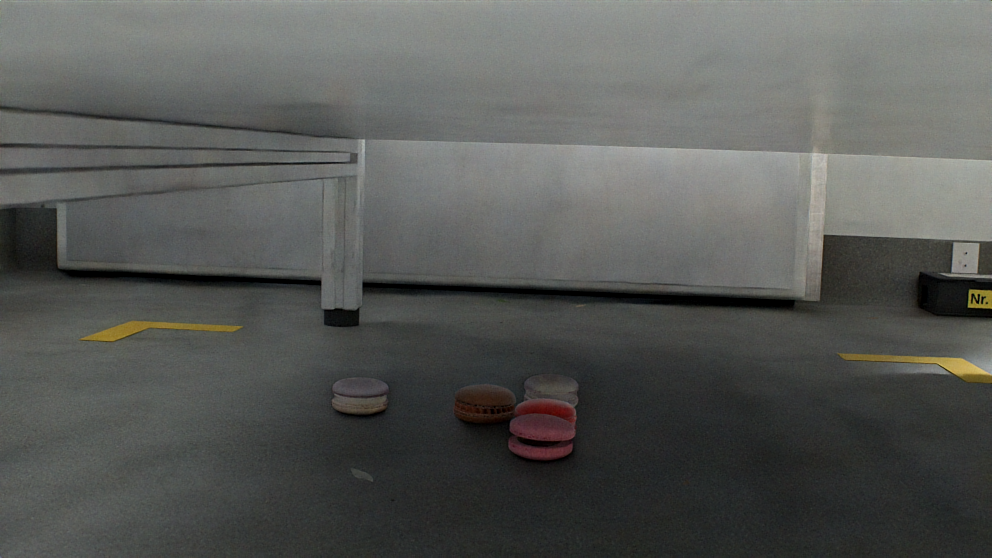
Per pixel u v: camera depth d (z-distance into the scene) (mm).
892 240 1642
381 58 182
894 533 613
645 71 192
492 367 1080
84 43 163
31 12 126
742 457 771
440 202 1604
